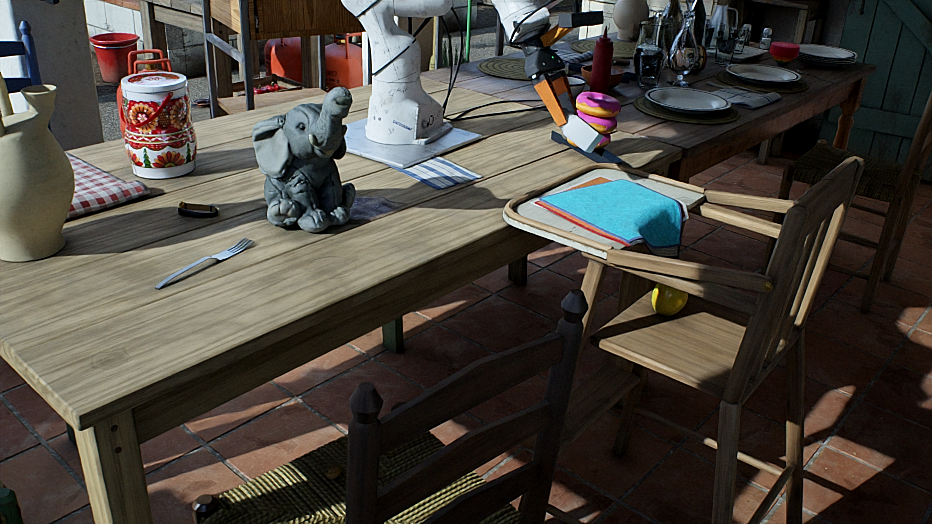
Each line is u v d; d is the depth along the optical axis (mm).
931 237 3464
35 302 1189
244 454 2030
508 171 1786
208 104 4010
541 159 1867
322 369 2382
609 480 2005
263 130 1415
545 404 1087
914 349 2623
